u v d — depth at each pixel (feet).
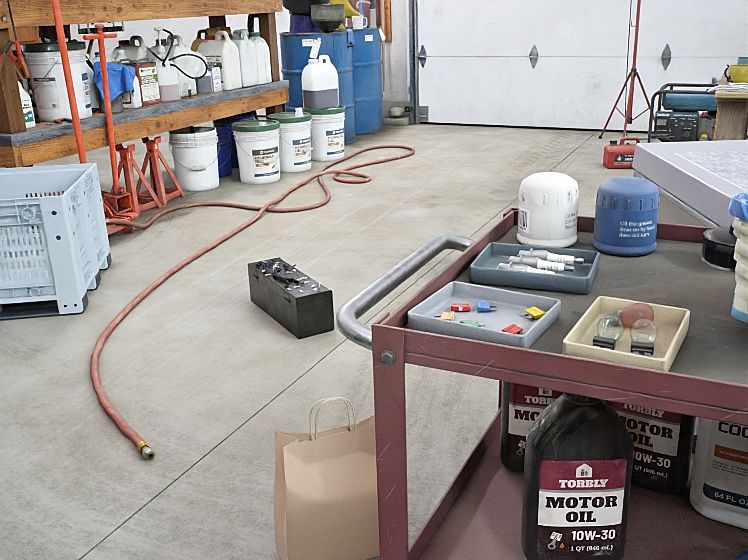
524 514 2.811
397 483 2.468
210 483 6.312
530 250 2.937
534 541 2.781
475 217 13.543
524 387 3.223
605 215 3.032
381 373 2.356
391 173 17.116
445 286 2.631
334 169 17.708
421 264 3.162
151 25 26.706
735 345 2.264
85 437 7.047
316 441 5.103
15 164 11.777
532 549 2.797
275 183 16.551
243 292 10.425
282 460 5.169
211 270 11.321
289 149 17.352
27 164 11.955
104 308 10.036
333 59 19.775
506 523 3.074
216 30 17.463
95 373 8.099
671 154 4.986
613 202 2.989
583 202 14.265
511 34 21.466
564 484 2.675
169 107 14.650
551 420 2.642
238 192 15.882
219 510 5.973
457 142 20.426
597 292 2.695
